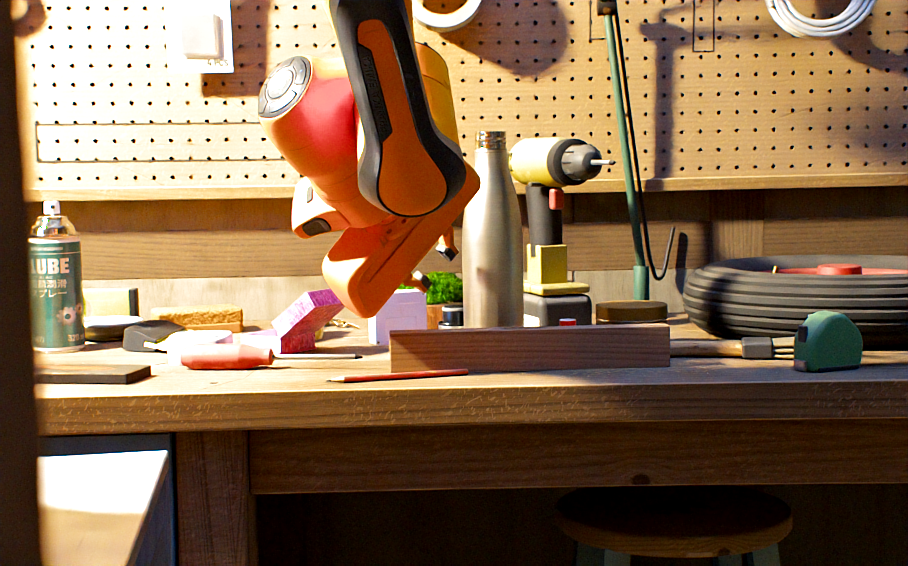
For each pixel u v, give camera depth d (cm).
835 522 206.9
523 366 152.1
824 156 197.8
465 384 144.3
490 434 147.9
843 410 144.1
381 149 126.6
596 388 143.5
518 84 196.2
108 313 196.5
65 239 172.0
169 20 191.2
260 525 196.0
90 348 176.7
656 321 166.3
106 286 201.8
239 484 146.0
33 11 194.3
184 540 146.5
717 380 144.3
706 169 197.8
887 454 148.6
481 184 159.7
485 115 196.5
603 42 195.7
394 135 125.8
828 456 148.6
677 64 196.2
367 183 129.7
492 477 148.3
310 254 201.7
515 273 160.6
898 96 197.1
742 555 207.1
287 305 202.5
